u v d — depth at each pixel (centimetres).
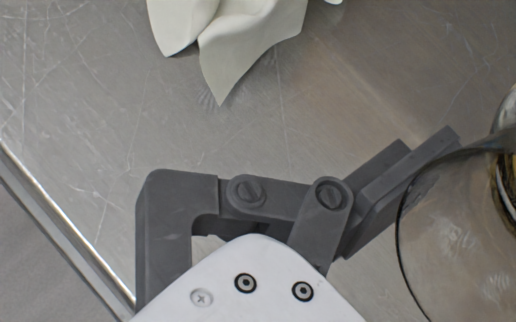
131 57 63.8
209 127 62.6
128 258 60.5
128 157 62.1
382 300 59.8
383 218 38.1
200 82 63.3
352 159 62.1
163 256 34.9
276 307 33.1
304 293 33.6
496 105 62.9
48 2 64.8
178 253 35.0
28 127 62.6
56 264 138.3
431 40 64.0
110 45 64.0
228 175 61.8
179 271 34.8
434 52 63.8
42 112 62.9
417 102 63.0
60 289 137.4
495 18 64.4
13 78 63.4
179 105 63.0
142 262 35.0
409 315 59.6
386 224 39.4
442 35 64.1
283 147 62.3
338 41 64.0
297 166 61.9
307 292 33.6
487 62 63.7
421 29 64.2
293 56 63.8
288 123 62.7
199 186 36.3
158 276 34.5
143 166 62.0
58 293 137.2
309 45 64.0
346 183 37.5
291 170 61.9
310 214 35.9
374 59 63.7
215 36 59.2
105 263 60.4
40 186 61.6
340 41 64.0
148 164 62.0
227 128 62.6
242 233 36.9
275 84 63.3
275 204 36.5
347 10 64.6
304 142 62.3
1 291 137.3
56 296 137.1
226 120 62.7
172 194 35.9
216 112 62.8
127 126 62.6
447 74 63.5
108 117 62.8
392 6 64.6
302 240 35.4
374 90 63.2
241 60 62.4
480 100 63.0
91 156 62.1
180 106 62.9
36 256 138.5
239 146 62.3
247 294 33.1
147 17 64.5
